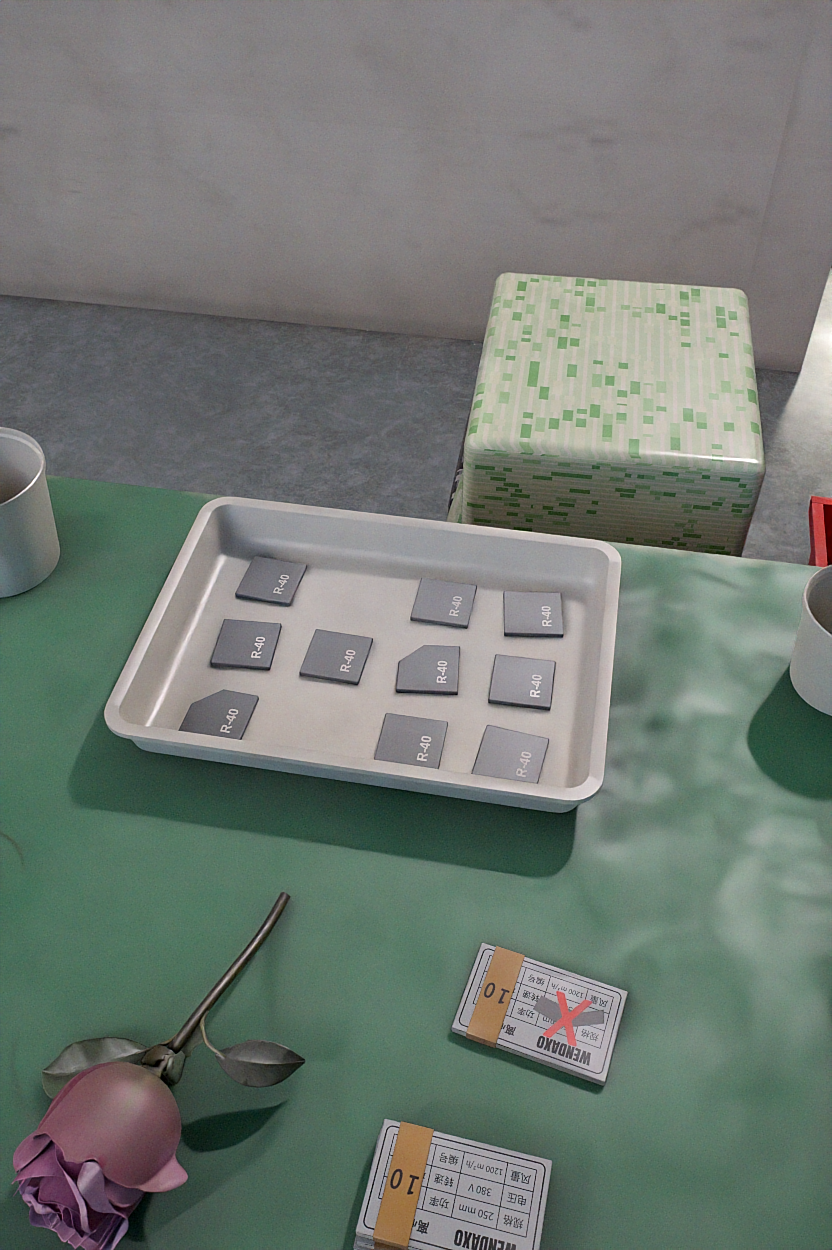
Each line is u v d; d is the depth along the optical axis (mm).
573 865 633
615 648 747
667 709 711
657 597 780
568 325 1041
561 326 1040
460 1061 556
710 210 2147
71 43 2139
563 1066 549
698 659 740
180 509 847
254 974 588
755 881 625
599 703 669
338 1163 523
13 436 779
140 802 663
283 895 613
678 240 2202
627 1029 567
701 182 2111
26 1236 502
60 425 2244
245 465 2153
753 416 943
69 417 2262
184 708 708
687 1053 559
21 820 655
